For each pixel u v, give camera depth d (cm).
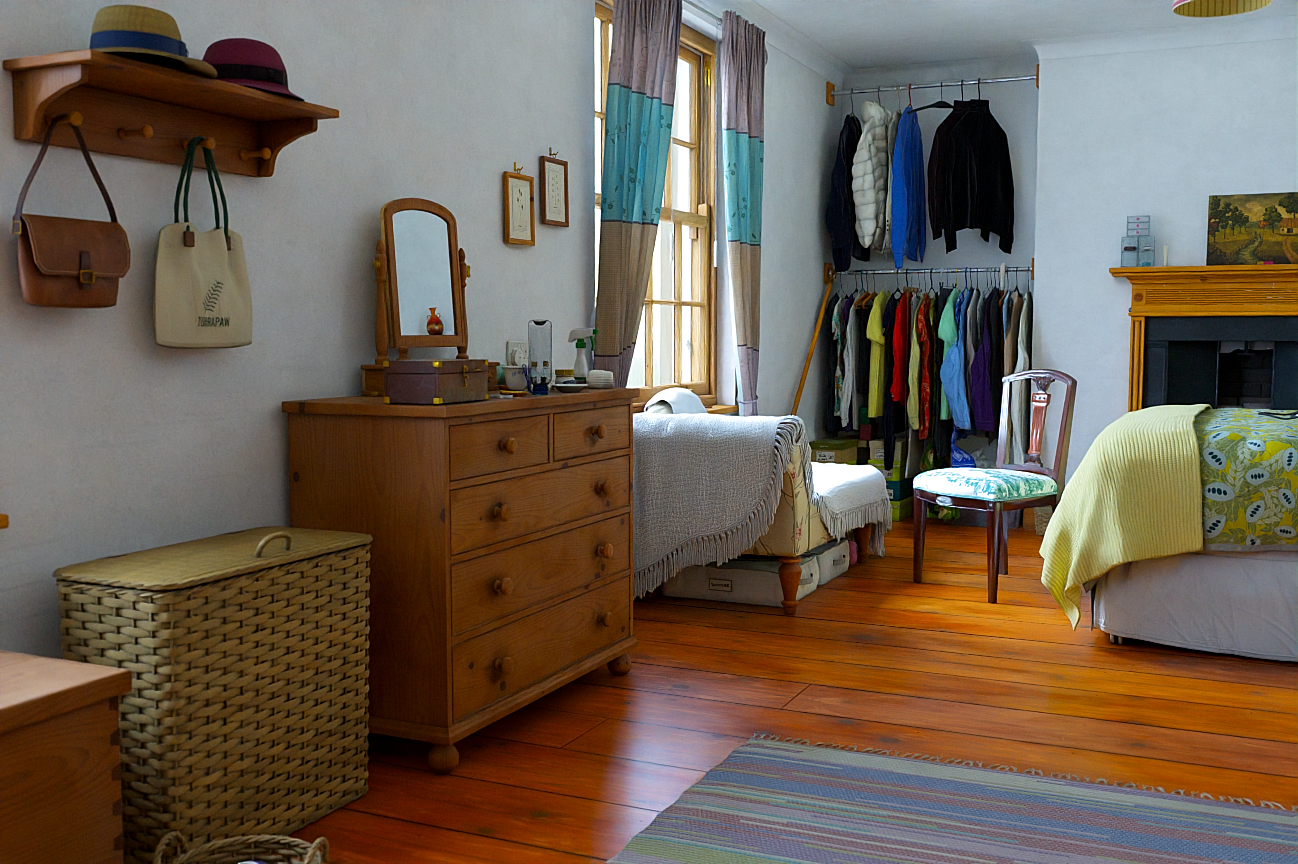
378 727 311.3
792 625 463.3
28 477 253.4
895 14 612.7
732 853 259.7
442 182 380.8
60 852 205.5
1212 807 285.0
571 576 359.0
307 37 323.9
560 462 350.4
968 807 285.0
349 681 285.0
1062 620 471.5
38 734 200.9
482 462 314.3
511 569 328.8
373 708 313.1
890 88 713.1
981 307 686.8
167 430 286.0
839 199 708.8
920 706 363.5
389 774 307.3
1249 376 671.3
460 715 309.3
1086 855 258.8
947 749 326.1
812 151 705.5
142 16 245.4
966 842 265.4
